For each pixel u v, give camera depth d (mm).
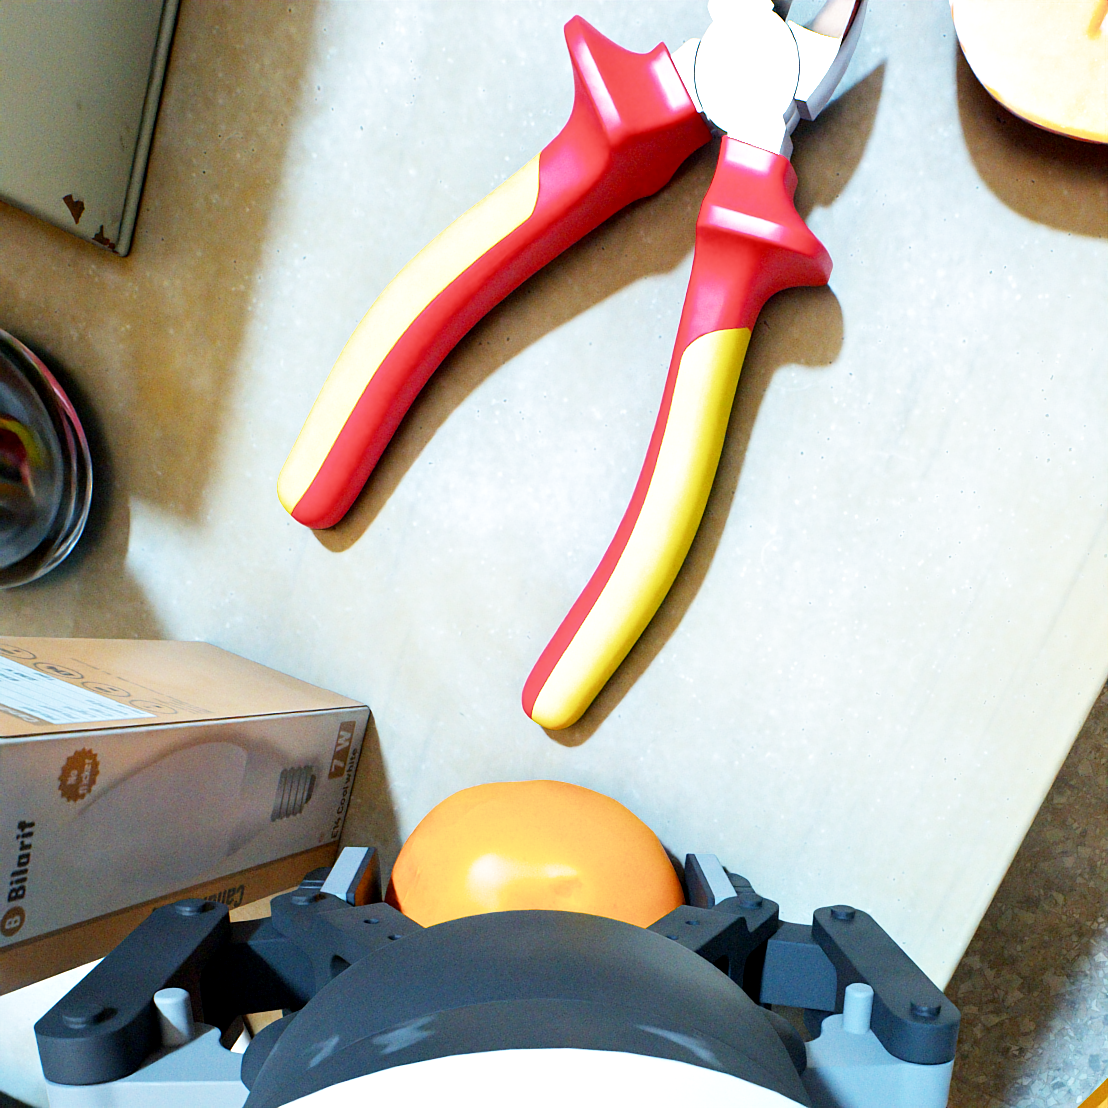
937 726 256
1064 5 197
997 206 224
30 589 270
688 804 268
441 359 237
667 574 239
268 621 266
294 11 228
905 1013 178
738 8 201
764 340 236
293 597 264
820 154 225
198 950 182
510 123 230
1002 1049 1071
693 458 227
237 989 200
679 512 231
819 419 240
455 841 231
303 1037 119
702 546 250
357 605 263
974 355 233
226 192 239
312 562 261
